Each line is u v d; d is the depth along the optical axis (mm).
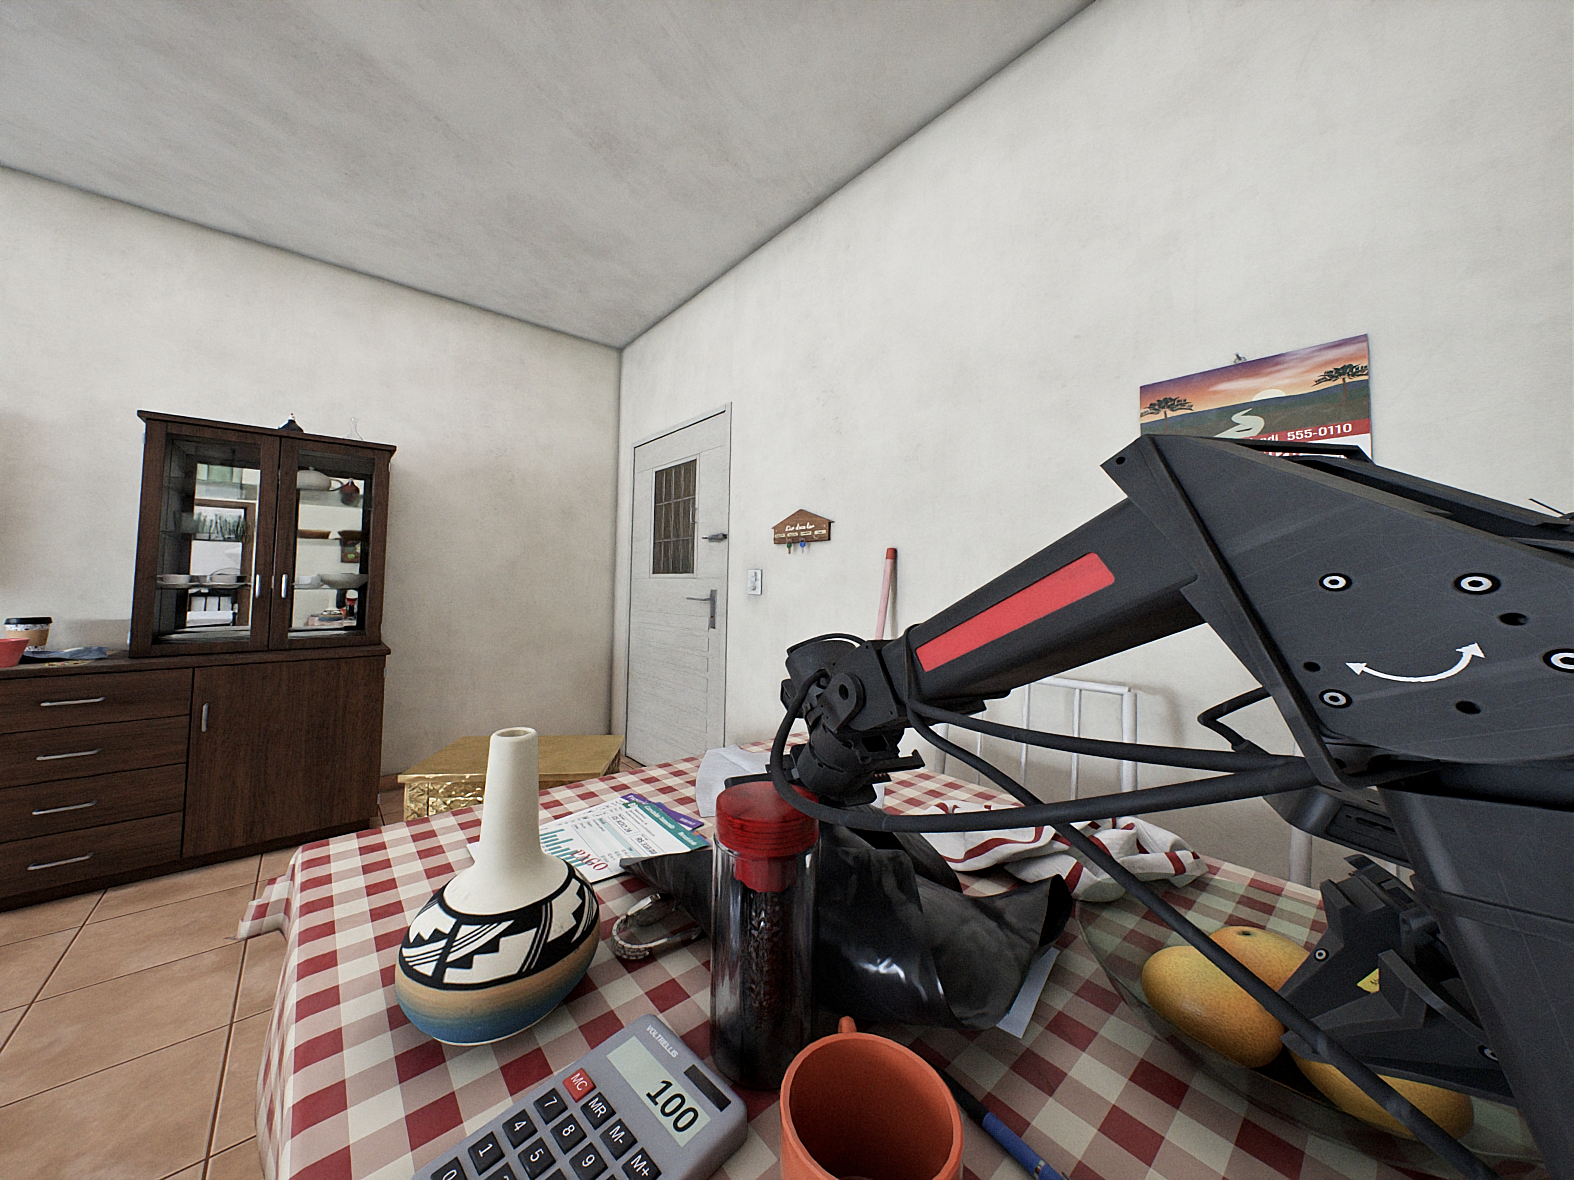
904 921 379
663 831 661
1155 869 546
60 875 1440
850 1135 278
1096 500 1134
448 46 1294
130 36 1278
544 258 2141
